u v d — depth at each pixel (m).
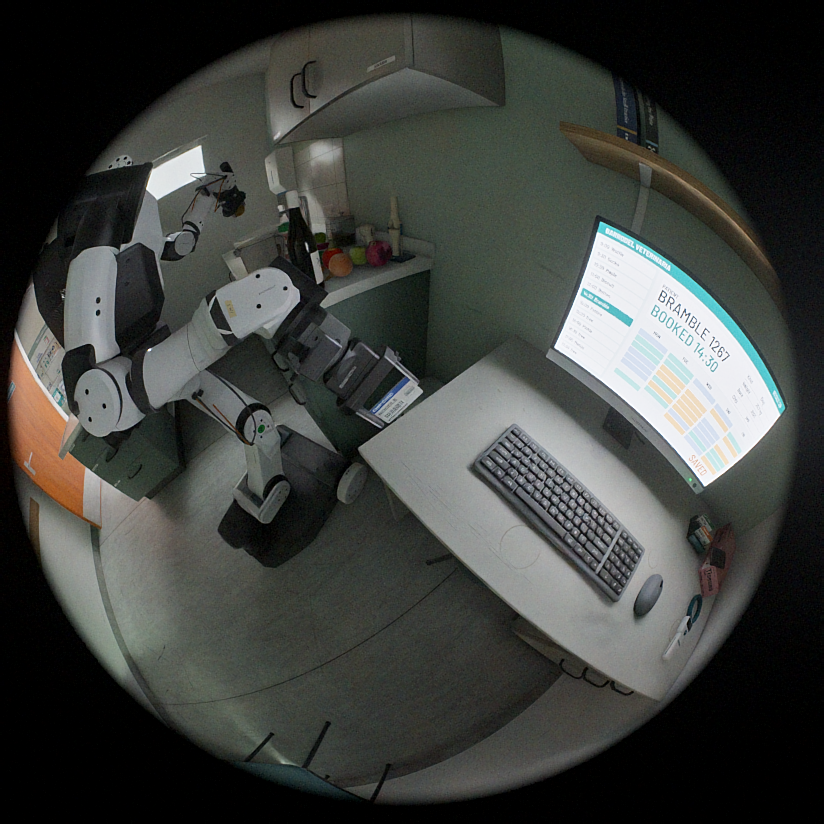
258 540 0.803
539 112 0.180
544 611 0.265
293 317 0.270
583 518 0.340
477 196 0.493
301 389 0.882
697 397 0.209
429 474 0.438
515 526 0.368
